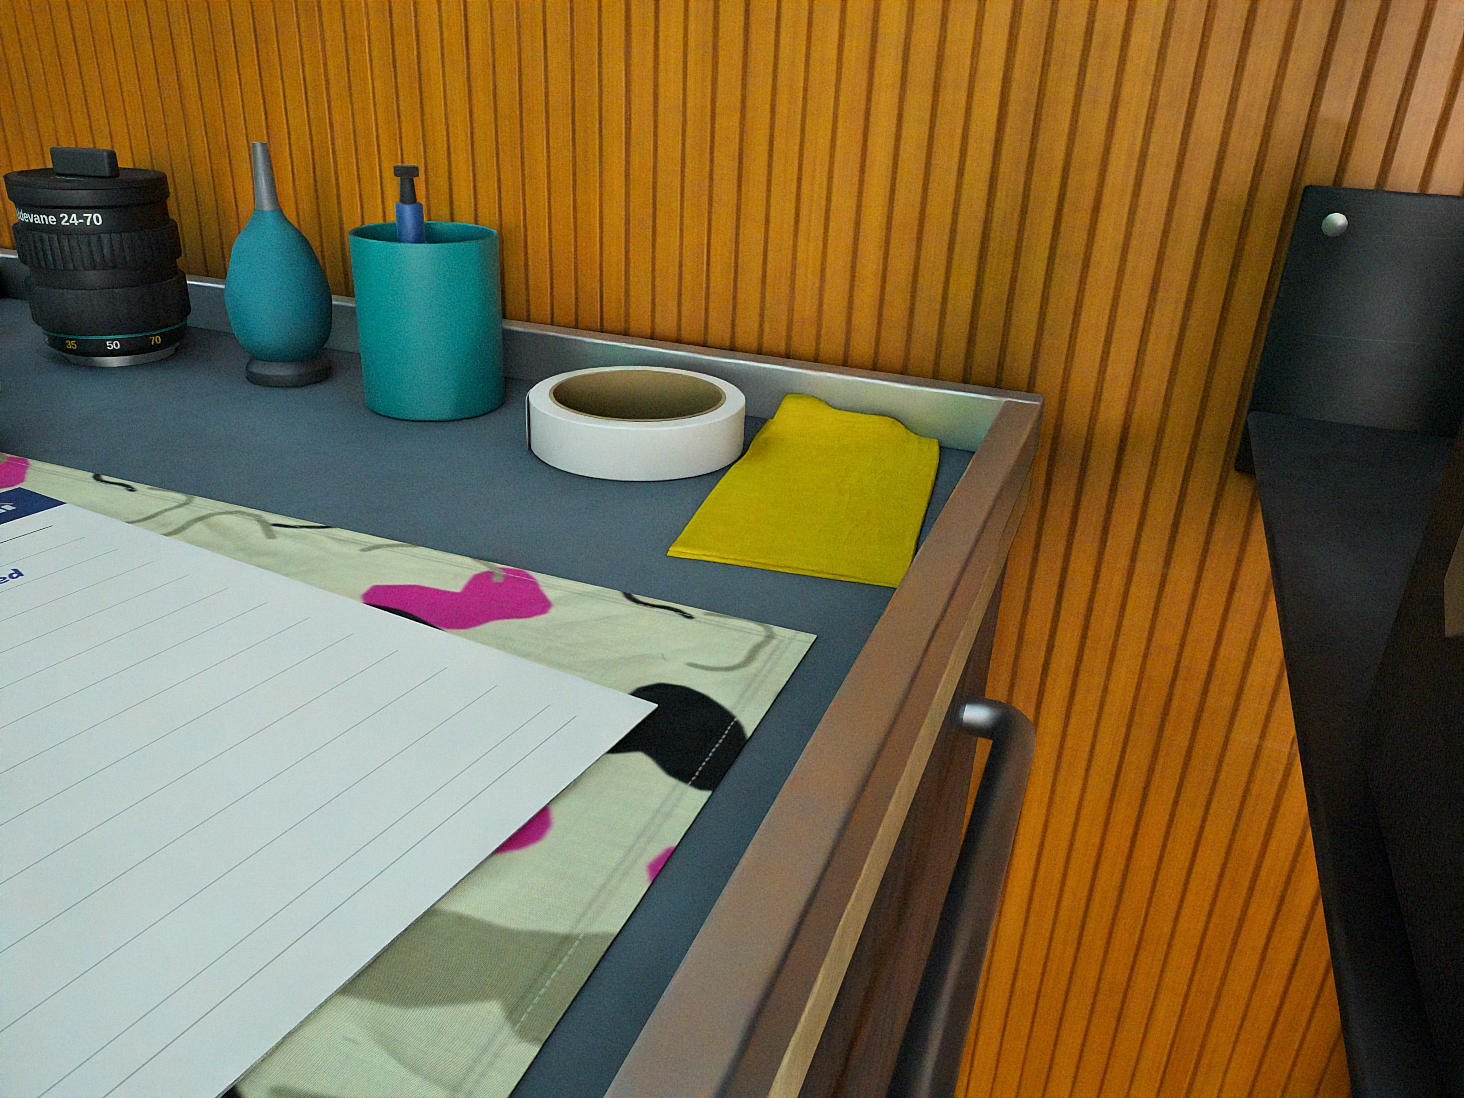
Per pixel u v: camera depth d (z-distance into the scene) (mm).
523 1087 195
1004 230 517
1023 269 521
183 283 606
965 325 541
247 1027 201
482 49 580
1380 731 218
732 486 462
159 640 325
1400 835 194
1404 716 205
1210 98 466
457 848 247
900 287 545
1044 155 499
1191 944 625
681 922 233
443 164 614
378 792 264
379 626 339
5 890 230
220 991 208
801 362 555
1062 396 536
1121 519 548
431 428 522
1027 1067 703
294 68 626
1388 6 433
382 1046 200
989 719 485
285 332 557
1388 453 450
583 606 361
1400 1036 175
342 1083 193
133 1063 193
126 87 675
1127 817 609
